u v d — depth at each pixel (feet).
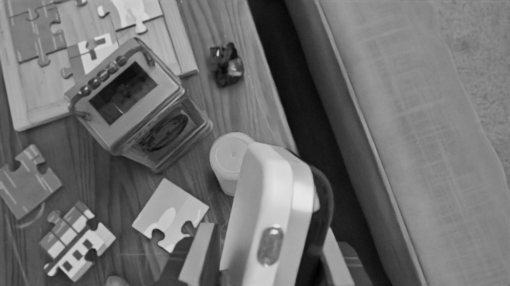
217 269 0.409
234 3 1.644
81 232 1.450
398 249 1.469
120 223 1.469
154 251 1.439
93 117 1.064
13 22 1.647
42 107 1.554
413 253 1.393
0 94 1.613
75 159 1.534
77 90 1.084
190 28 1.630
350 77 1.557
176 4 1.651
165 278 0.326
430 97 1.463
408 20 1.549
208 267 0.330
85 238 1.444
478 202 1.370
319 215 0.325
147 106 1.062
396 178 1.440
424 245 1.381
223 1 1.649
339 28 1.573
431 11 1.658
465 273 1.323
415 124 1.439
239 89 1.559
